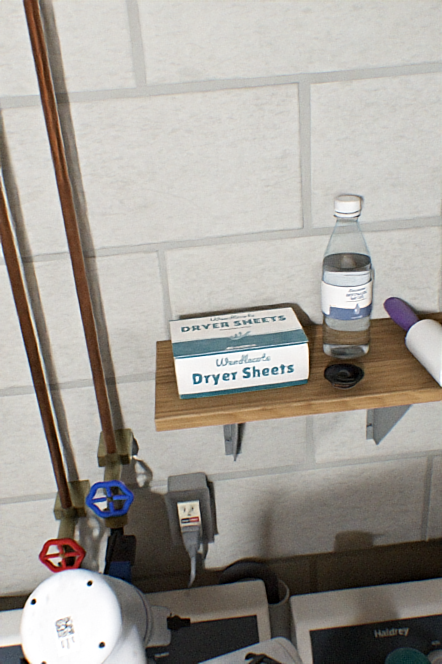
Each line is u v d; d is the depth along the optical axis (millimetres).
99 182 857
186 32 790
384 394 789
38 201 861
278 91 828
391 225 922
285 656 674
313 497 1120
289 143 858
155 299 935
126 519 927
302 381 818
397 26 809
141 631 719
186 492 1024
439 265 953
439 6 804
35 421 1006
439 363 770
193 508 1041
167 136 840
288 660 669
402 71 834
